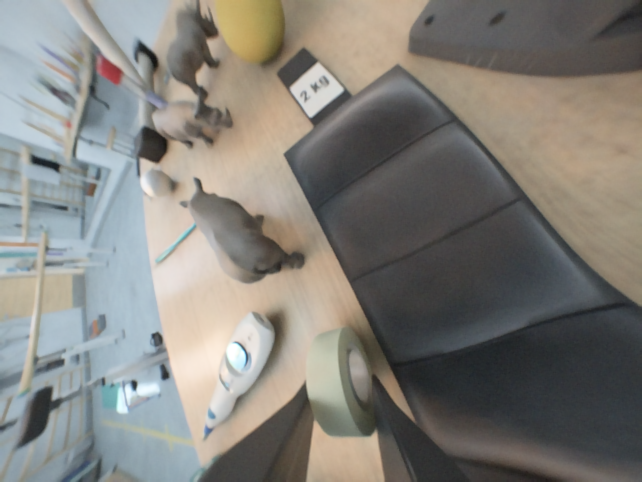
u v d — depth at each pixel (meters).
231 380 0.131
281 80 0.153
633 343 0.052
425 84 0.101
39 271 1.913
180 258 0.223
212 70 0.226
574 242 0.068
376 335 0.097
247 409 0.157
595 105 0.068
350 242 0.098
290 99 0.152
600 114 0.067
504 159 0.082
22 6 1.239
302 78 0.141
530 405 0.054
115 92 1.721
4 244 2.645
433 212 0.079
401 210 0.082
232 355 0.132
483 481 0.065
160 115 0.164
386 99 0.087
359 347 0.105
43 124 1.700
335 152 0.102
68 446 3.143
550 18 0.069
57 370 3.412
